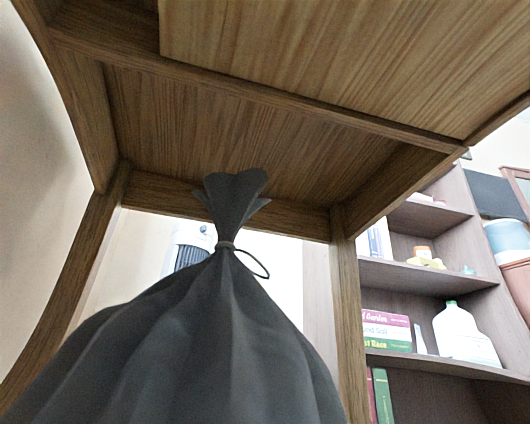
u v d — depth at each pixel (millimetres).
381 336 1104
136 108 593
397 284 1410
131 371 198
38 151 568
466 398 1342
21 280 608
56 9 386
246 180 419
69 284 572
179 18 352
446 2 330
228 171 744
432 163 542
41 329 532
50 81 570
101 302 1153
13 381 501
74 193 753
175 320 244
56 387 251
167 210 722
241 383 205
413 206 1454
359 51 374
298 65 393
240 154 689
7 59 478
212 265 352
